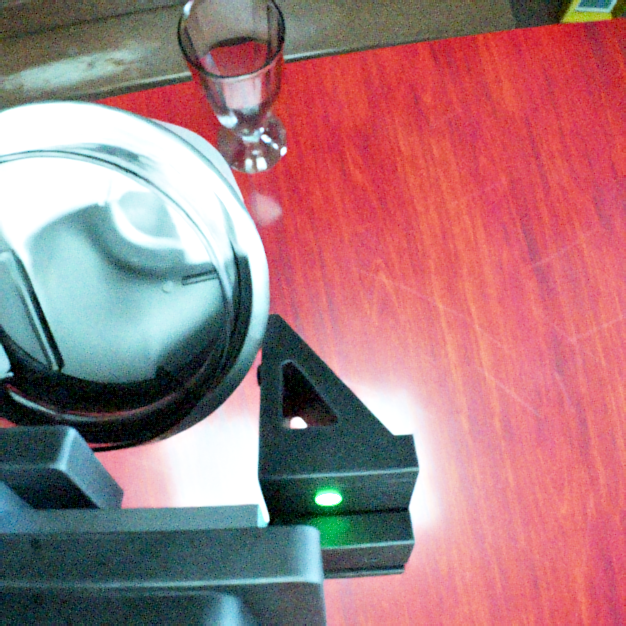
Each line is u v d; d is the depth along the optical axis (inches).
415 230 20.24
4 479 2.99
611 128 20.98
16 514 2.99
